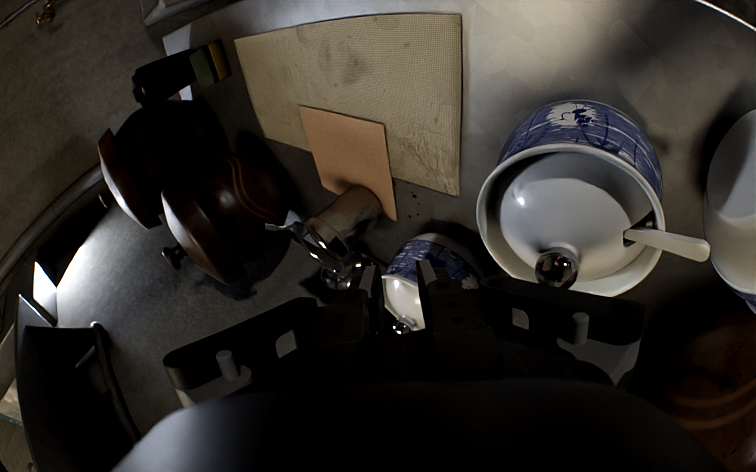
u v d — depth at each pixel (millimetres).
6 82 283
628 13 109
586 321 59
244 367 66
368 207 331
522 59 167
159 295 533
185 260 621
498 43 170
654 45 109
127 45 759
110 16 632
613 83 139
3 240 368
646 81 124
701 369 97
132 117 418
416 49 204
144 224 447
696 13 80
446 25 179
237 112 453
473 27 173
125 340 424
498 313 92
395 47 212
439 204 293
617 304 58
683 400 91
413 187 301
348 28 225
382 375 54
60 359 277
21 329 182
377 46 221
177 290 548
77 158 707
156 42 871
